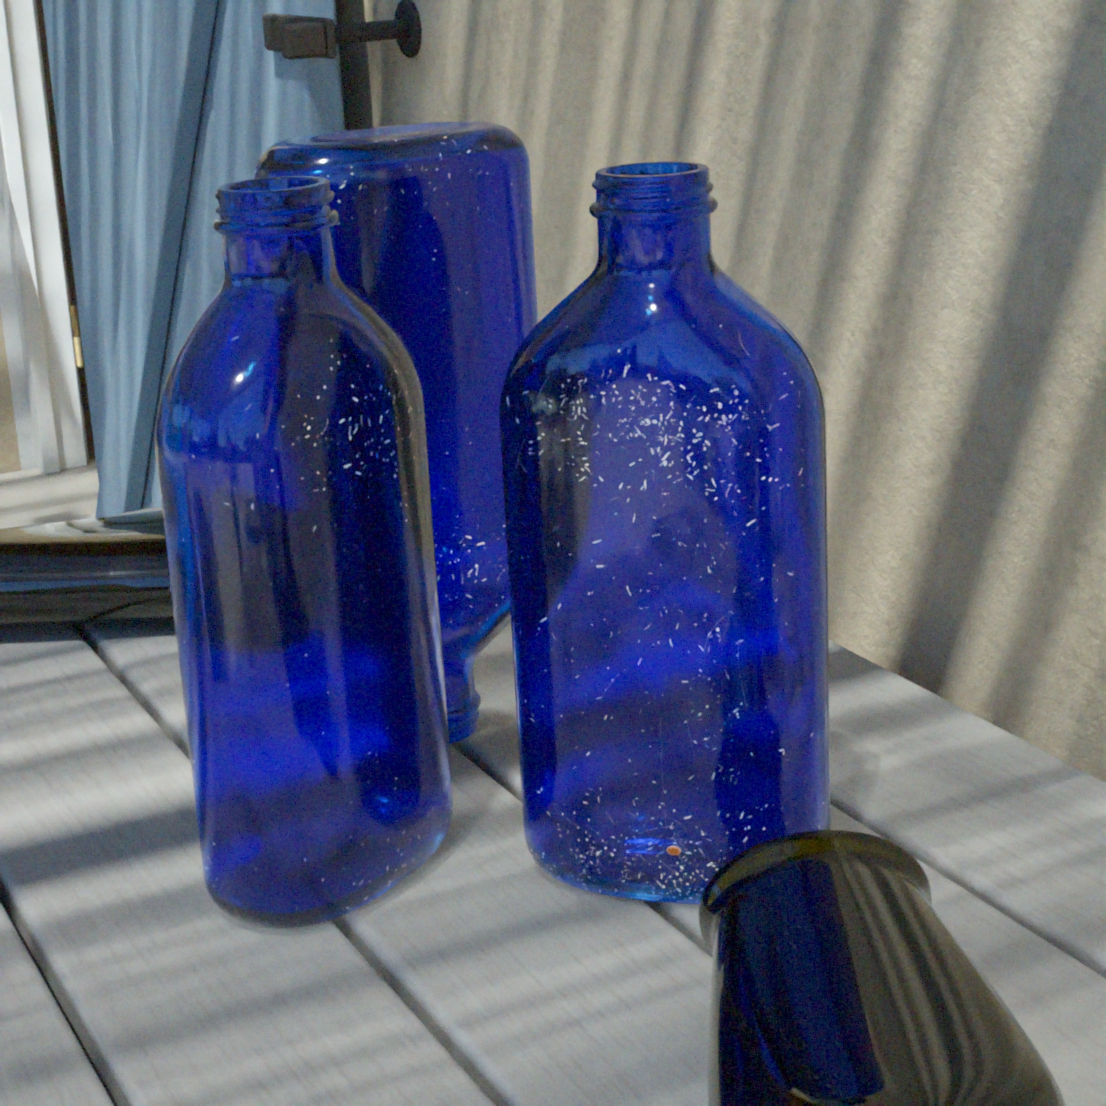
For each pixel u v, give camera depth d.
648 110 1.040
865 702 0.843
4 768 0.822
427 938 0.673
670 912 0.687
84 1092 0.594
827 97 0.898
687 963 0.649
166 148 1.538
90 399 1.991
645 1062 0.596
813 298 0.937
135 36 1.629
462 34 1.221
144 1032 0.625
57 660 0.936
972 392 0.844
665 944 0.661
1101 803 0.742
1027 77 0.778
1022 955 0.642
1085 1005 0.612
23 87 3.236
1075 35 0.750
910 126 0.849
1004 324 0.818
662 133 1.032
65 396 3.390
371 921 0.686
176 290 1.652
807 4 0.898
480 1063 0.603
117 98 1.710
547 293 1.182
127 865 0.734
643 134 1.049
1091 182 0.757
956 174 0.827
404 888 0.707
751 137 0.959
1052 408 0.801
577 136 1.114
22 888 0.720
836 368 0.931
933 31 0.823
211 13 1.430
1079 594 0.806
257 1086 0.593
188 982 0.652
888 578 0.924
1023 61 0.778
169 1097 0.590
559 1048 0.605
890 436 0.902
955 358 0.850
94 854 0.744
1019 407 0.819
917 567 0.902
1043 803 0.745
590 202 1.114
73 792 0.796
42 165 3.280
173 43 1.475
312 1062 0.604
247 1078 0.598
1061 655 0.823
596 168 1.101
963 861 0.705
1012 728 0.861
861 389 0.916
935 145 0.836
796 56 0.913
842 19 0.877
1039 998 0.617
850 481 0.937
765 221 0.961
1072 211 0.769
